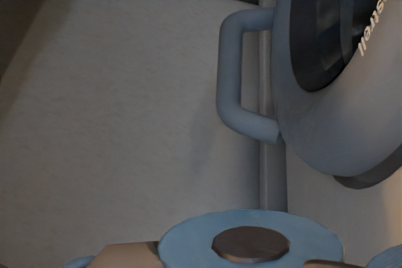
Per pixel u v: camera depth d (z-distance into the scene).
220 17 1.187
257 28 0.920
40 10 1.109
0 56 1.039
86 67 1.062
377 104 0.631
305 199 0.865
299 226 0.133
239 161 1.020
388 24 0.603
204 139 1.030
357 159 0.682
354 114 0.648
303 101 0.755
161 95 1.061
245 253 0.125
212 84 1.095
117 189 0.949
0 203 0.901
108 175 0.959
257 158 1.030
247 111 0.820
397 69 0.608
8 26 1.076
